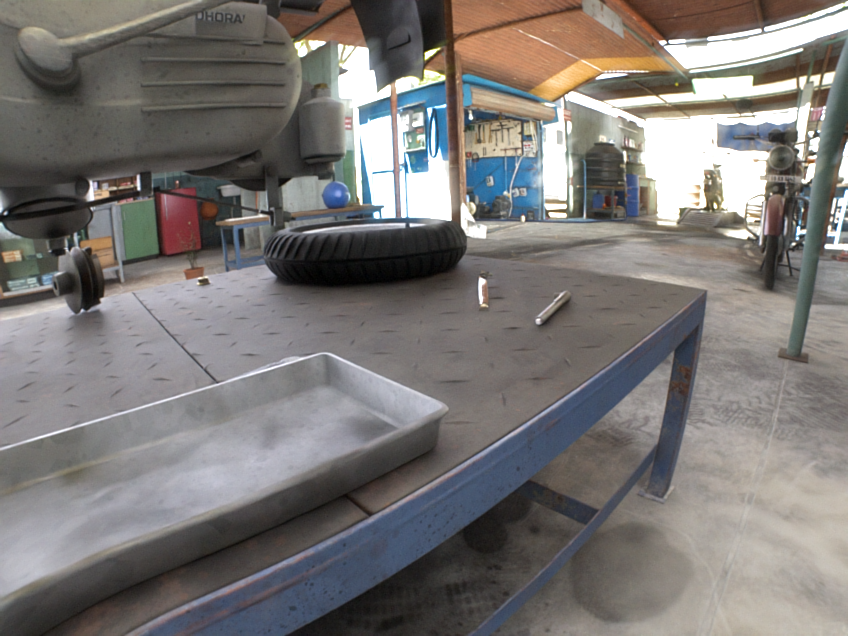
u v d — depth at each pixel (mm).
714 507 712
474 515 287
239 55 363
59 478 230
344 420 324
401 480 255
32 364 438
